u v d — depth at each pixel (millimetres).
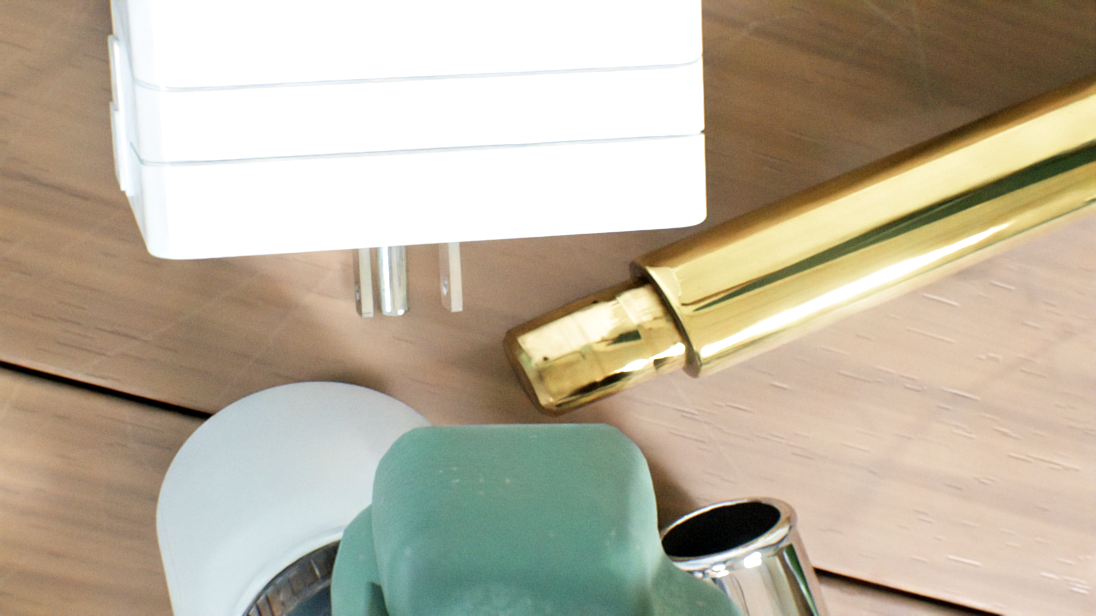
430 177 256
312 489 263
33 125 317
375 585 110
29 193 319
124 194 322
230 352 330
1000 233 330
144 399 334
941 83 349
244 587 257
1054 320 362
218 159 250
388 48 252
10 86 315
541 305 340
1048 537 370
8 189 318
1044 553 370
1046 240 358
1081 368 365
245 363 331
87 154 319
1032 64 352
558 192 260
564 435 111
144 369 328
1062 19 351
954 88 349
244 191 251
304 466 274
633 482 109
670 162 263
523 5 255
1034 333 361
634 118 261
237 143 250
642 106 261
